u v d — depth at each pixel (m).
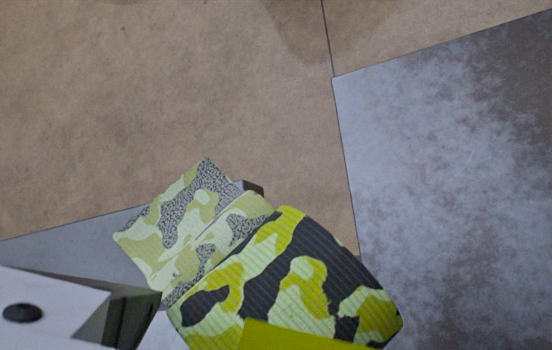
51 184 1.846
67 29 1.976
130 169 1.695
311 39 1.488
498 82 0.362
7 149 1.993
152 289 0.159
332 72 1.437
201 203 0.209
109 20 1.882
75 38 1.945
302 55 1.491
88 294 0.096
